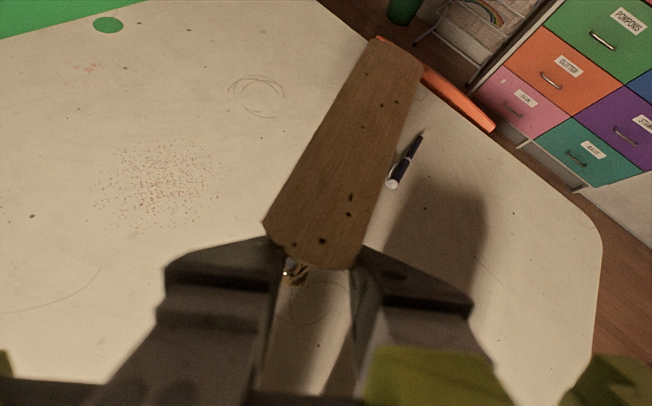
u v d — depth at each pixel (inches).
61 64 10.13
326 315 8.87
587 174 48.82
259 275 2.24
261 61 13.15
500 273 11.59
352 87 5.13
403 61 5.99
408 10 59.34
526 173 15.13
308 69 13.84
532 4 49.48
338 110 4.76
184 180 9.51
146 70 11.07
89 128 9.38
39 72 9.76
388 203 11.55
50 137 8.89
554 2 38.63
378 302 2.40
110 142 9.37
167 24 12.49
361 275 3.20
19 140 8.59
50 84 9.67
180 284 2.17
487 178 14.03
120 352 7.05
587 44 37.36
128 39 11.50
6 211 7.68
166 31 12.29
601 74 38.53
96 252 7.86
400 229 11.15
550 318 11.30
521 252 12.45
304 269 9.09
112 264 7.84
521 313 11.01
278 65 13.36
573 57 39.21
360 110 4.92
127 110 10.07
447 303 2.39
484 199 13.29
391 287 2.43
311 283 9.18
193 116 10.74
